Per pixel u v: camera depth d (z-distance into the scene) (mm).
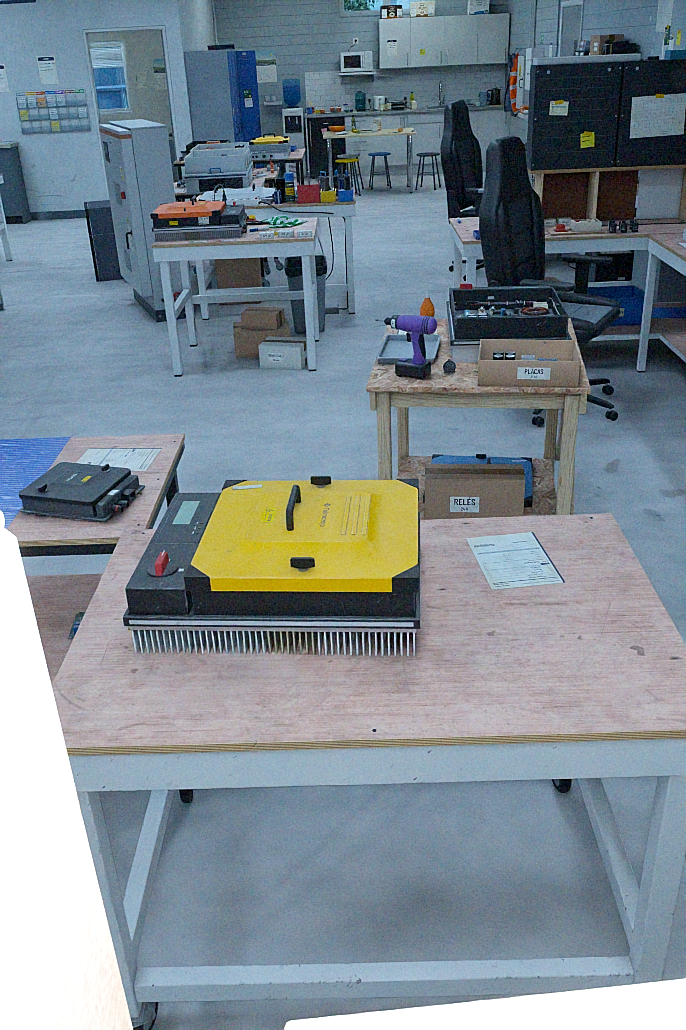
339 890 2143
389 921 2061
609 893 2102
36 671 159
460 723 1425
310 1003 1891
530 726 1412
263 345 5591
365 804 2382
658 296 5944
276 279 7834
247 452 4497
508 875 2160
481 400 2924
